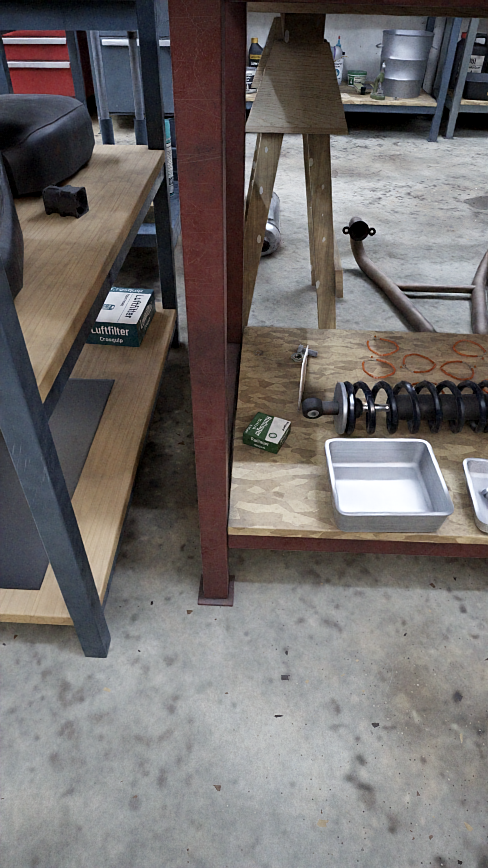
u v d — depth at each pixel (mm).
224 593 917
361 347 1160
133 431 1072
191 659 857
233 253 1068
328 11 906
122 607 922
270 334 1194
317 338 1184
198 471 728
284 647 873
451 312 1675
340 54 2966
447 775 738
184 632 890
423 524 779
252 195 1187
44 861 662
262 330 1206
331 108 1062
